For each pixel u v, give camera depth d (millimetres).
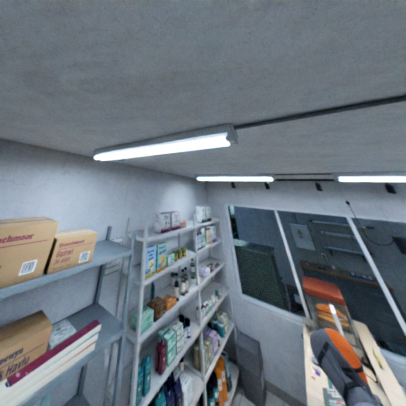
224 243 3005
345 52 334
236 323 2460
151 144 935
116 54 373
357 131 701
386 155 1020
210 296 2273
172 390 1384
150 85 477
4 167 1131
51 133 981
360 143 841
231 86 460
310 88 448
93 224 1491
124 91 514
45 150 1362
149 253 1567
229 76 421
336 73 390
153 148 921
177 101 552
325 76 402
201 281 2088
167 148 859
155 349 1513
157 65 399
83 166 1580
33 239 877
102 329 1067
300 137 808
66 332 937
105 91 520
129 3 269
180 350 1515
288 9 264
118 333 1051
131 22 300
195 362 1744
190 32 312
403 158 1063
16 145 1219
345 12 264
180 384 1423
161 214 1870
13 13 296
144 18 291
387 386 1189
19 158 1210
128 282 1206
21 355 768
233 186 2966
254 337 2295
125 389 1198
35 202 1208
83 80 472
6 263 776
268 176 2067
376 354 1437
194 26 300
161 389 1364
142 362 1258
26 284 795
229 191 3355
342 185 2441
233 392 1907
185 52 357
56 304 1132
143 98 547
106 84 484
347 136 761
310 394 1236
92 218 1500
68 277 1229
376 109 529
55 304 1128
